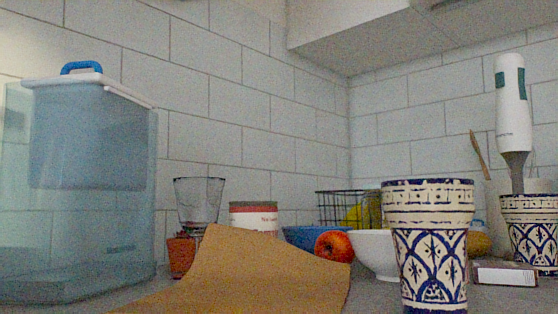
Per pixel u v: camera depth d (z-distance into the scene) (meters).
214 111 0.936
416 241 0.364
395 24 1.012
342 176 1.307
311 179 1.184
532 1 0.922
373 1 0.988
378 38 1.089
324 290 0.483
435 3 0.918
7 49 0.646
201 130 0.903
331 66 1.282
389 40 1.102
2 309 0.440
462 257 0.365
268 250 0.584
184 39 0.893
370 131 1.310
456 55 1.163
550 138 1.004
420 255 0.363
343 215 1.201
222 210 0.928
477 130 1.109
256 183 1.015
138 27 0.814
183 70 0.883
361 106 1.340
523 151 0.747
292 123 1.143
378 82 1.309
